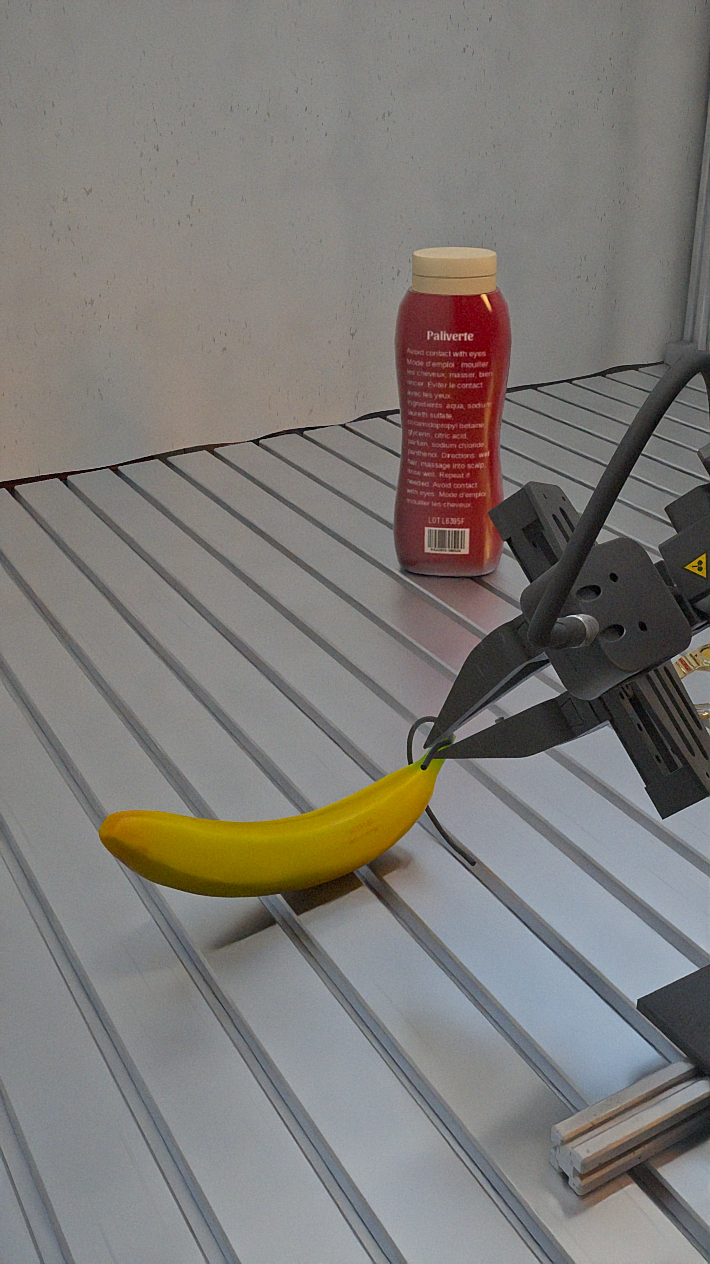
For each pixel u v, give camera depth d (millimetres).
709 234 1447
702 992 521
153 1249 446
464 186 1297
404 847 657
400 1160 479
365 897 620
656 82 1376
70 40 1046
